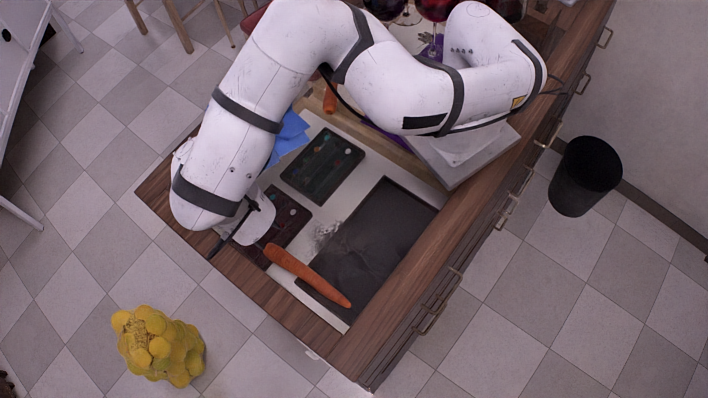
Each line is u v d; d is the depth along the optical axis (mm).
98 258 1803
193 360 1466
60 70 2357
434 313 805
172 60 2263
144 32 2370
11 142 2157
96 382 1572
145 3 2526
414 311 788
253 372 1563
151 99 2157
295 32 419
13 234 1895
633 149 1514
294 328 710
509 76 494
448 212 774
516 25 950
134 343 1242
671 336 1462
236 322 1647
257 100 463
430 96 446
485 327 1566
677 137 1315
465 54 589
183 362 1396
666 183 1501
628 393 1398
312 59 446
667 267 1580
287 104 488
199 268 1750
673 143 1347
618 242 1649
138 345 1240
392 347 884
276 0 426
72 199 1945
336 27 439
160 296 1711
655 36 1112
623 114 1432
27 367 1606
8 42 1690
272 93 460
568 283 1602
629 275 1587
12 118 1710
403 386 1504
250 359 1584
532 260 1655
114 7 2557
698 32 996
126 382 1568
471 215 768
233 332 1631
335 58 477
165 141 2032
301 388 1528
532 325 1551
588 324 1528
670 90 1208
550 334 1530
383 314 709
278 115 491
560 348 1504
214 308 1676
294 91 474
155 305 1696
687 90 1157
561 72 888
